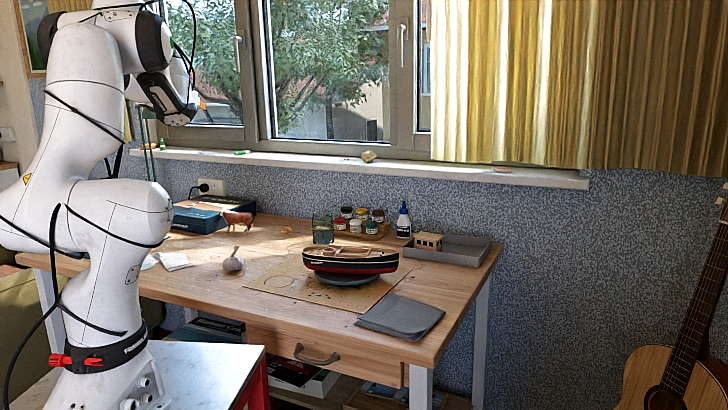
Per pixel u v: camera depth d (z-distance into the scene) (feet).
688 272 4.434
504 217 5.070
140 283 4.302
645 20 4.003
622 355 4.883
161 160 7.092
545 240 4.940
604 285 4.788
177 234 5.621
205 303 3.922
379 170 5.361
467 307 3.820
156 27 2.718
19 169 8.796
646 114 4.159
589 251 4.774
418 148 5.492
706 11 3.738
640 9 3.996
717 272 3.680
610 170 4.520
